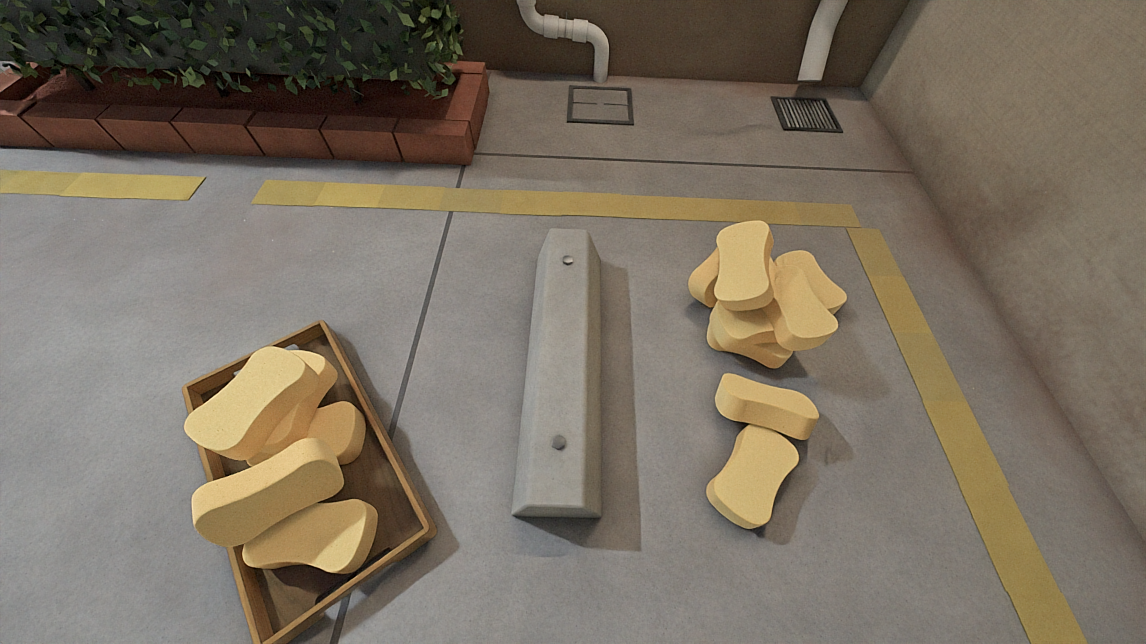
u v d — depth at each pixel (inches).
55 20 38.95
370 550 26.46
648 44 56.01
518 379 33.65
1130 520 29.55
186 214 42.03
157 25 39.07
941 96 46.46
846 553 27.76
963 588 26.92
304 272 38.65
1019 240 37.72
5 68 54.86
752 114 55.50
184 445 29.93
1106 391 31.20
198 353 33.85
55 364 32.88
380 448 29.89
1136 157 29.95
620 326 36.74
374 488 28.44
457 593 25.77
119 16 38.59
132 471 28.86
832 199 46.89
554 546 27.35
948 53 45.74
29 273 37.46
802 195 47.07
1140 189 29.68
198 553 26.41
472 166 47.67
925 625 25.78
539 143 50.43
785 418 29.25
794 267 33.39
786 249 42.48
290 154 46.96
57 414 30.78
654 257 41.24
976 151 42.12
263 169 46.08
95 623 24.34
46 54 41.46
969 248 42.53
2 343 33.69
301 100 49.21
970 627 25.81
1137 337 29.58
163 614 24.69
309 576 25.59
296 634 24.09
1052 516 29.50
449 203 44.18
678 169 48.74
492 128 51.71
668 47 56.28
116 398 31.59
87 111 44.58
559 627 25.05
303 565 25.89
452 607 25.38
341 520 25.58
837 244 43.13
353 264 39.37
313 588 25.27
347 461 28.86
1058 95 35.00
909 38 51.33
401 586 25.86
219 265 38.73
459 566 26.55
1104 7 32.08
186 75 41.74
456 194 44.97
